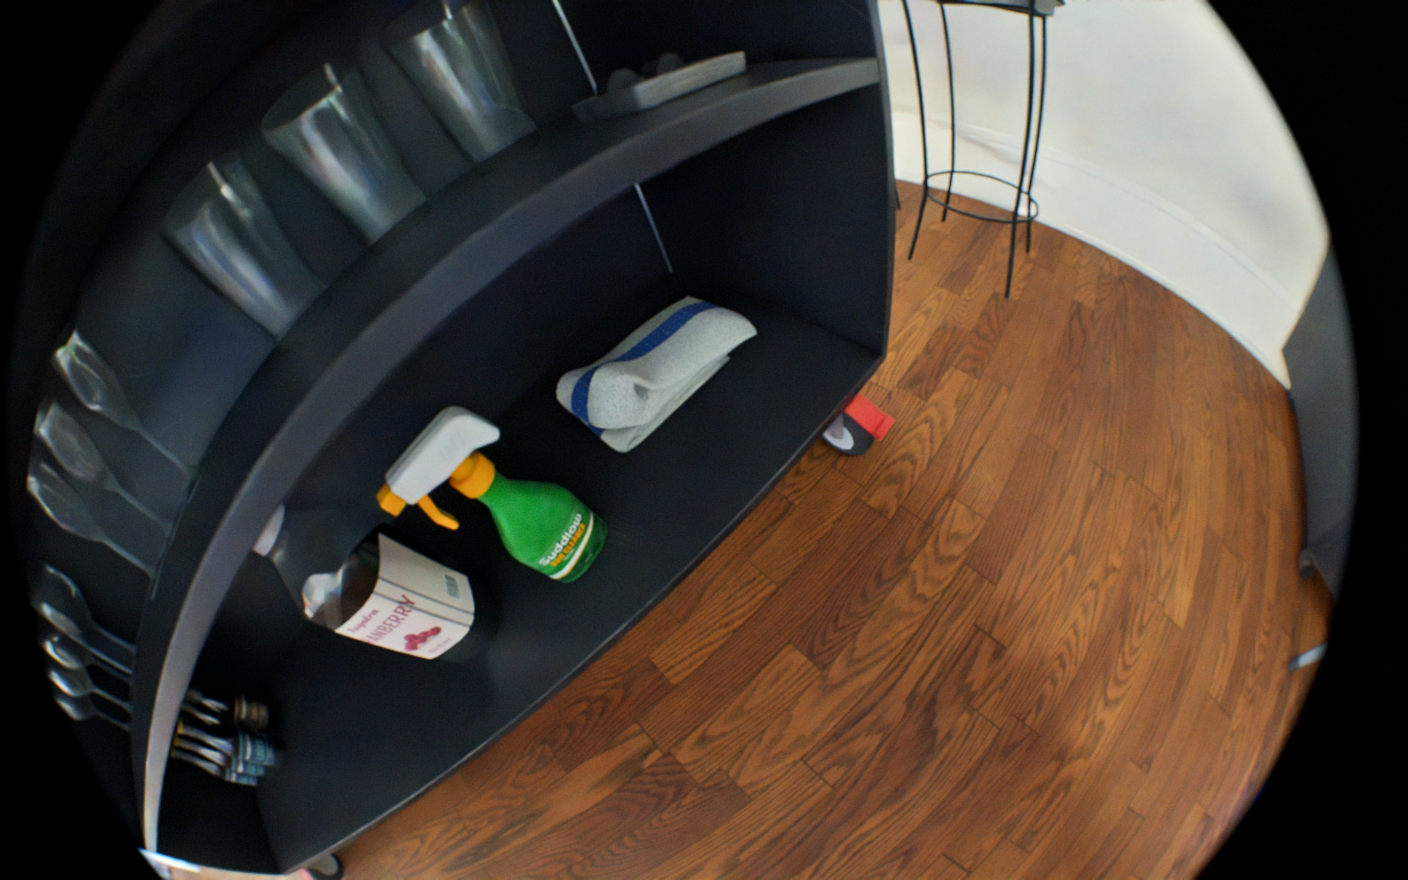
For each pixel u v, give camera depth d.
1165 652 0.193
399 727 0.330
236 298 0.251
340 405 0.112
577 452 0.493
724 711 0.399
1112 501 0.341
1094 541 0.331
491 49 0.301
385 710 0.347
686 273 0.646
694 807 0.334
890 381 0.586
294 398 0.109
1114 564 0.300
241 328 0.271
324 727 0.343
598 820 0.343
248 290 0.260
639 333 0.527
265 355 0.309
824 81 0.170
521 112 0.378
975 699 0.306
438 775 0.286
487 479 0.274
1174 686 0.157
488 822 0.355
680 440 0.453
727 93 0.156
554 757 0.408
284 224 0.260
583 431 0.511
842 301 0.420
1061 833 0.144
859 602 0.425
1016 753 0.244
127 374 0.146
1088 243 0.598
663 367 0.460
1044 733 0.240
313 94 0.199
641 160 0.141
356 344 0.107
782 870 0.257
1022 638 0.319
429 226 0.190
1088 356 0.466
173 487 0.239
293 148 0.220
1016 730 0.261
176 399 0.221
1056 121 0.463
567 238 0.524
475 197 0.183
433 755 0.302
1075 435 0.416
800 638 0.424
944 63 0.578
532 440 0.534
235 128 0.149
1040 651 0.299
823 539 0.485
